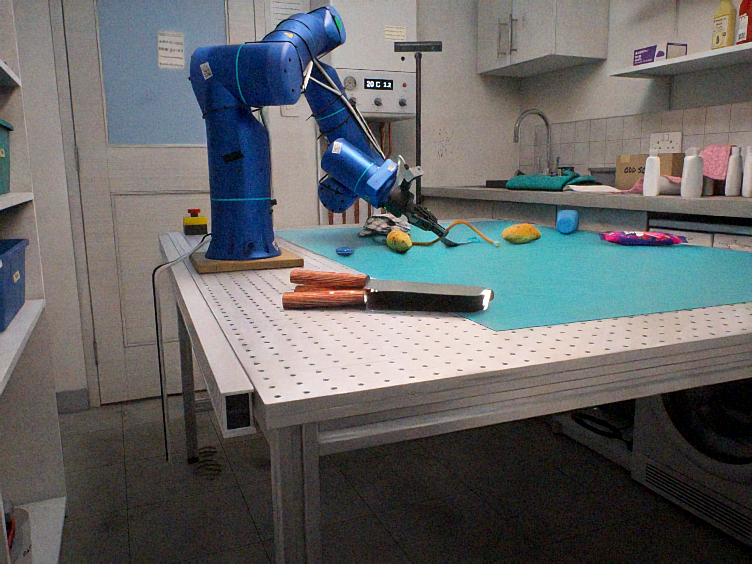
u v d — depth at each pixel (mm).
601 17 2643
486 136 3230
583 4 2597
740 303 875
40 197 2466
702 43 2261
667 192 1858
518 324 769
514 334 726
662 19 2412
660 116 2448
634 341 691
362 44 2590
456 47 3082
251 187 1240
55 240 2511
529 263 1262
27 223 1660
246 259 1241
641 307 854
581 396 659
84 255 2562
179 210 2695
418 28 2986
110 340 2654
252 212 1249
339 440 561
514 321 784
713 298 906
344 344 693
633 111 2581
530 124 3212
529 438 2314
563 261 1284
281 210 2861
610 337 708
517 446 2249
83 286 2579
